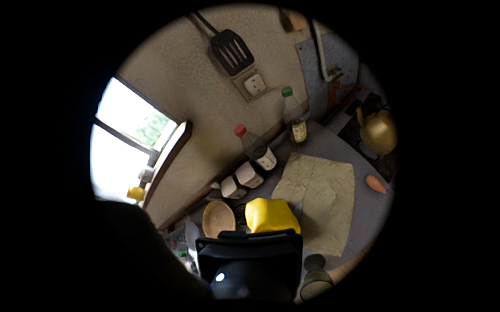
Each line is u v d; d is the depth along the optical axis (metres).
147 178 0.237
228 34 0.102
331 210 0.236
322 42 0.163
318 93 0.352
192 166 0.366
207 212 0.480
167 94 0.173
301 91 0.321
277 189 0.380
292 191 0.348
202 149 0.336
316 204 0.277
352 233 0.156
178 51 0.116
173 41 0.093
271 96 0.298
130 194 0.233
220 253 0.055
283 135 0.439
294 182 0.359
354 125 0.309
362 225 0.145
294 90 0.308
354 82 0.373
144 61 0.090
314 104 0.394
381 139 0.144
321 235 0.216
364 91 0.289
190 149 0.314
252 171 0.373
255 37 0.146
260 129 0.383
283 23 0.117
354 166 0.240
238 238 0.083
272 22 0.114
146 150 0.261
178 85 0.173
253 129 0.370
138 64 0.085
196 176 0.413
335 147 0.313
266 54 0.189
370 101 0.257
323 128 0.373
